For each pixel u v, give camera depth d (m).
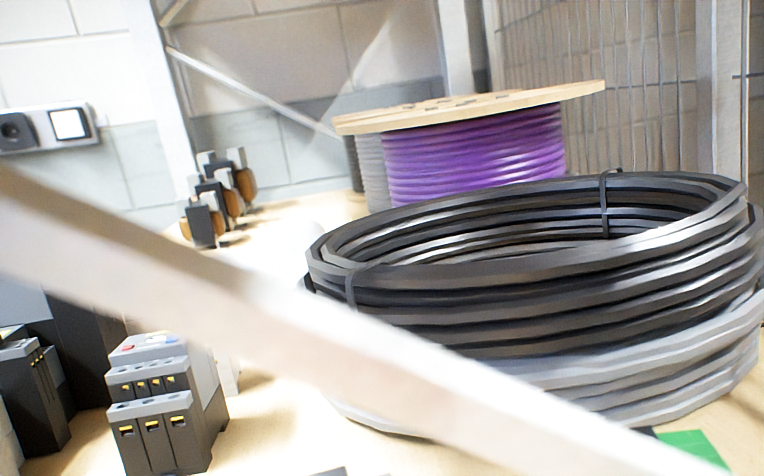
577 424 0.176
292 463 0.426
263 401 0.527
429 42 1.826
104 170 1.810
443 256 0.635
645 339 0.393
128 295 0.148
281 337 0.154
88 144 1.790
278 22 1.769
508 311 0.362
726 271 0.389
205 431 0.445
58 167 1.796
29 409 0.486
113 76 1.757
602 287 0.362
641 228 0.581
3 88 1.738
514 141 0.771
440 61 1.842
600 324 0.363
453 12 1.711
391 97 1.849
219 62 1.776
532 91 0.892
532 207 0.629
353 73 1.822
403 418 0.163
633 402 0.394
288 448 0.446
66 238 0.143
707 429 0.388
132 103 1.777
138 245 0.149
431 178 0.790
